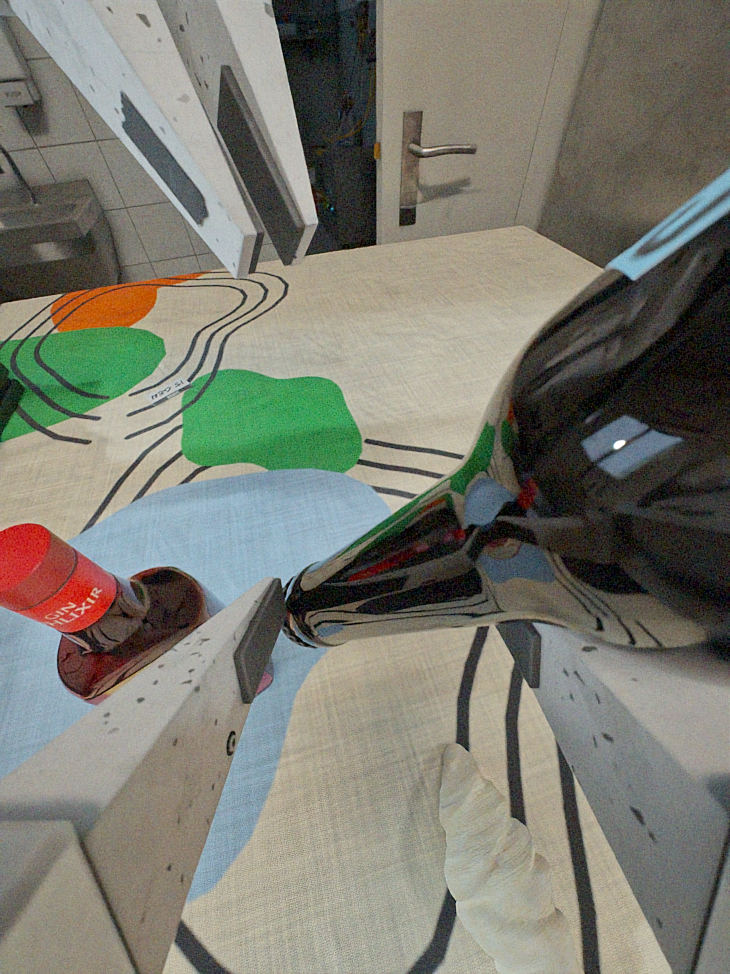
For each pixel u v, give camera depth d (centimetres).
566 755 6.0
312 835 18.0
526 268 60.2
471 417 37.3
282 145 6.6
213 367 45.2
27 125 117.6
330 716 21.3
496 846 15.6
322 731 20.8
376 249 68.4
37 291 131.7
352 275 61.2
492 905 14.7
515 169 79.5
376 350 46.0
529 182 82.3
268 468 34.0
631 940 15.4
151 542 29.4
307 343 47.8
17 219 125.9
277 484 32.7
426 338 47.4
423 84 64.8
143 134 6.4
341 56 338.8
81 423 39.4
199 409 40.0
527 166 79.7
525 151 77.3
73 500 32.5
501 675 22.2
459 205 81.9
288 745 20.4
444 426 36.6
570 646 5.7
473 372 42.2
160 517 30.9
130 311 56.3
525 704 21.2
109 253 139.7
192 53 7.3
